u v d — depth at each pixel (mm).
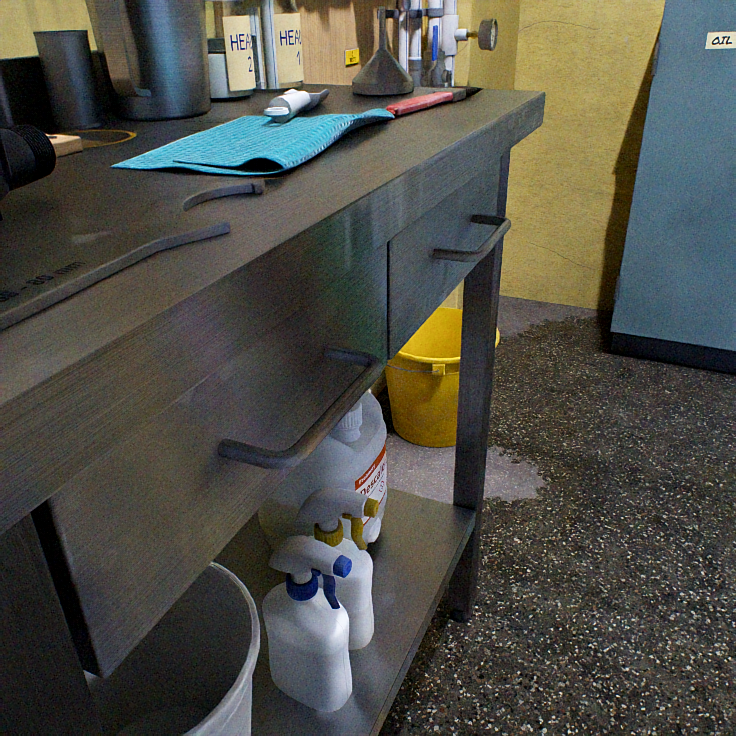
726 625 1164
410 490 1499
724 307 1802
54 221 365
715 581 1251
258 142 537
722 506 1432
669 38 1589
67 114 627
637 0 1891
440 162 508
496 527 1389
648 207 1771
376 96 793
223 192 402
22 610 257
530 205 2269
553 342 2118
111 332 241
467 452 1008
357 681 791
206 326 280
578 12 1963
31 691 269
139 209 383
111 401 238
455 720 1022
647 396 1825
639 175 1746
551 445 1637
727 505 1434
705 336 1856
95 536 286
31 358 224
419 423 1604
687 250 1778
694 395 1825
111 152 530
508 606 1210
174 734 733
